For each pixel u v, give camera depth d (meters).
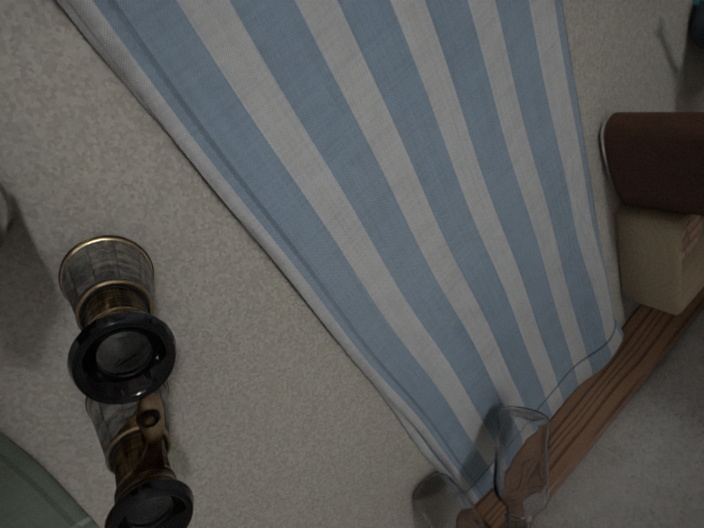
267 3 0.171
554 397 0.421
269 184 0.195
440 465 0.357
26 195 0.154
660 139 0.286
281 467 0.265
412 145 0.231
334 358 0.257
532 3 0.241
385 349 0.271
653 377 0.421
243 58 0.173
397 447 0.320
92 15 0.142
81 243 0.165
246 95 0.177
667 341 0.423
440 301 0.286
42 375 0.177
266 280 0.216
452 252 0.276
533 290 0.340
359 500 0.318
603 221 0.366
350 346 0.255
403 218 0.245
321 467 0.284
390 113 0.217
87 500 0.205
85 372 0.110
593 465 0.397
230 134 0.179
